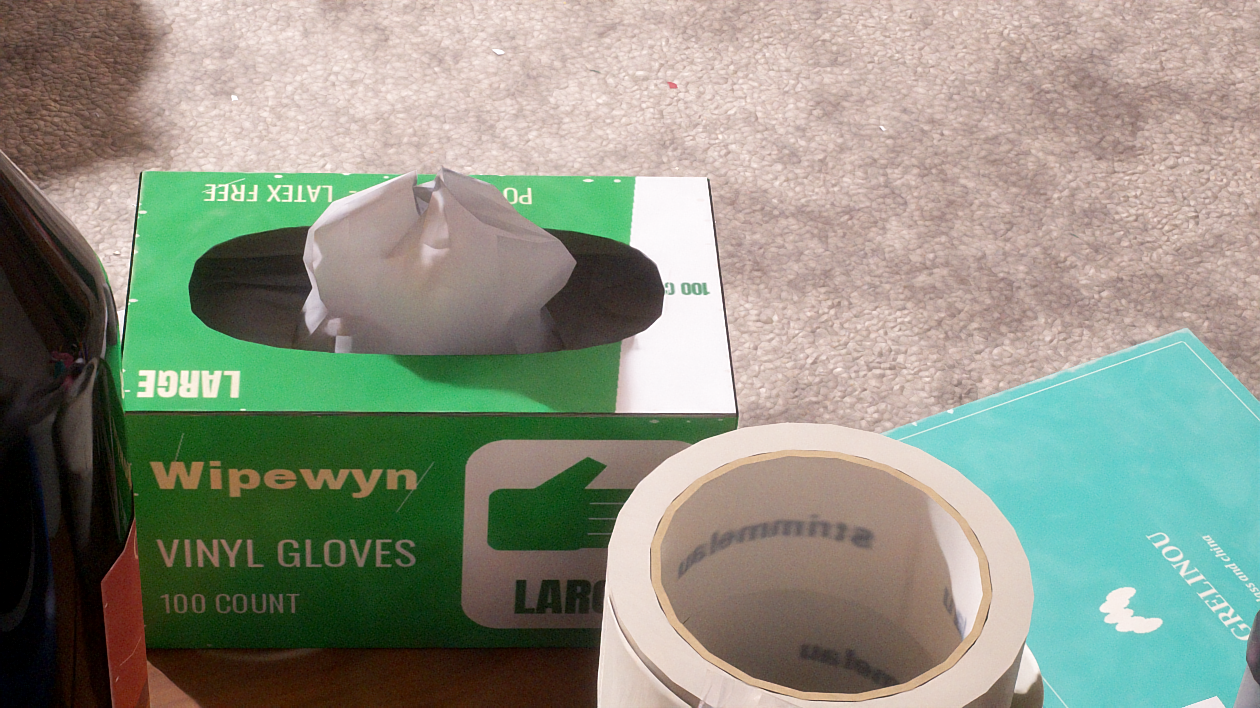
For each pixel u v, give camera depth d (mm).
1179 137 2148
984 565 671
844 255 2023
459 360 723
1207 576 1087
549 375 721
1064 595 1075
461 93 2134
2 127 2070
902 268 2017
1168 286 2021
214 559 739
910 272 2014
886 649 732
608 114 2127
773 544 715
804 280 2000
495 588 753
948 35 2227
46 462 565
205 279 781
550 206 771
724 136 2115
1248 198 2099
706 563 707
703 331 737
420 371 719
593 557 747
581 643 770
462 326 735
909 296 1995
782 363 1936
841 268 2013
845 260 2019
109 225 1998
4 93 2099
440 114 2113
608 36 2198
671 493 682
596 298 790
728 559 713
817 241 2033
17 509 567
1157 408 1154
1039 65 2205
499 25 2199
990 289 2007
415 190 719
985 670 647
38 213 559
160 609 751
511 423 712
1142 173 2114
